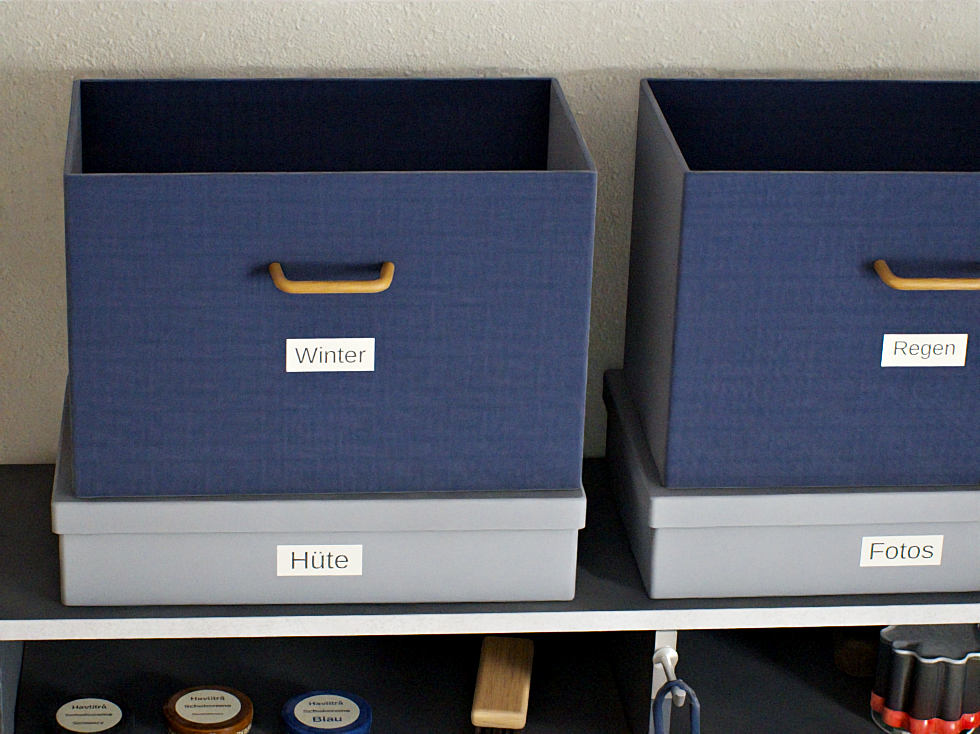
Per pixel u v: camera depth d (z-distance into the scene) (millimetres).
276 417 2196
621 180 2450
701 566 2280
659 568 2276
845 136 2408
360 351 2180
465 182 2132
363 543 2242
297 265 2145
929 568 2304
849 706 2470
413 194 2131
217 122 2345
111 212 2110
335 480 2224
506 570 2263
